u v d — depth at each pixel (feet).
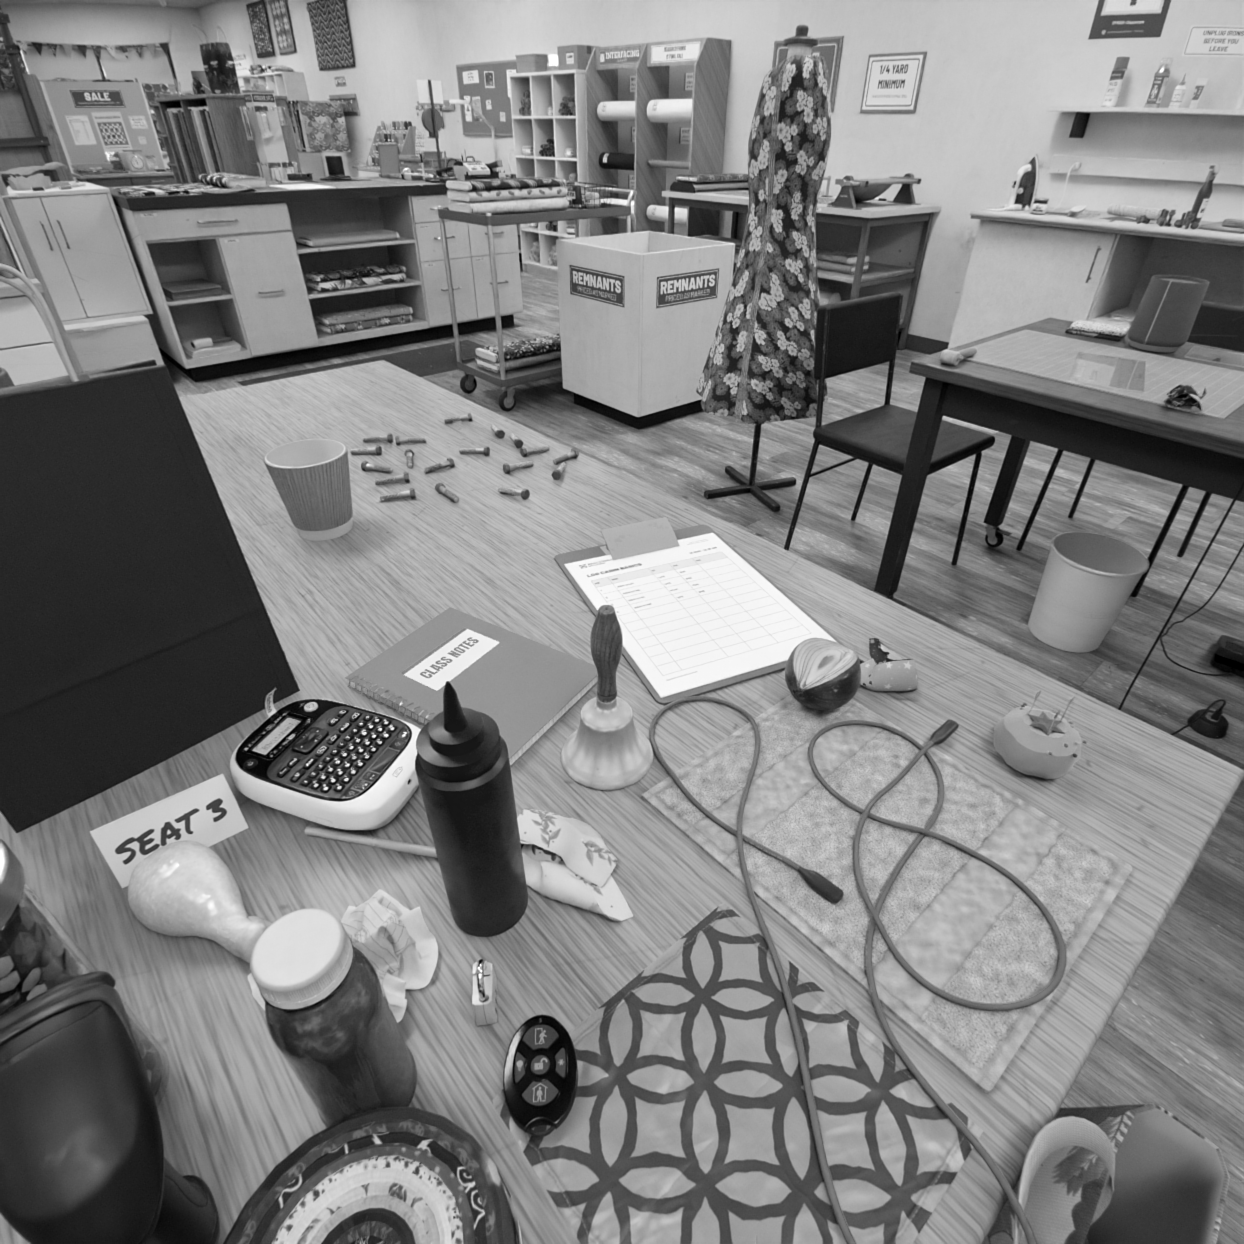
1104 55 11.400
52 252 11.584
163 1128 1.285
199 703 2.065
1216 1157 1.561
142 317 12.597
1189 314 5.817
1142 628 7.011
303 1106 1.320
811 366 8.016
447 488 3.571
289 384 4.963
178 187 13.148
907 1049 1.418
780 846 1.808
